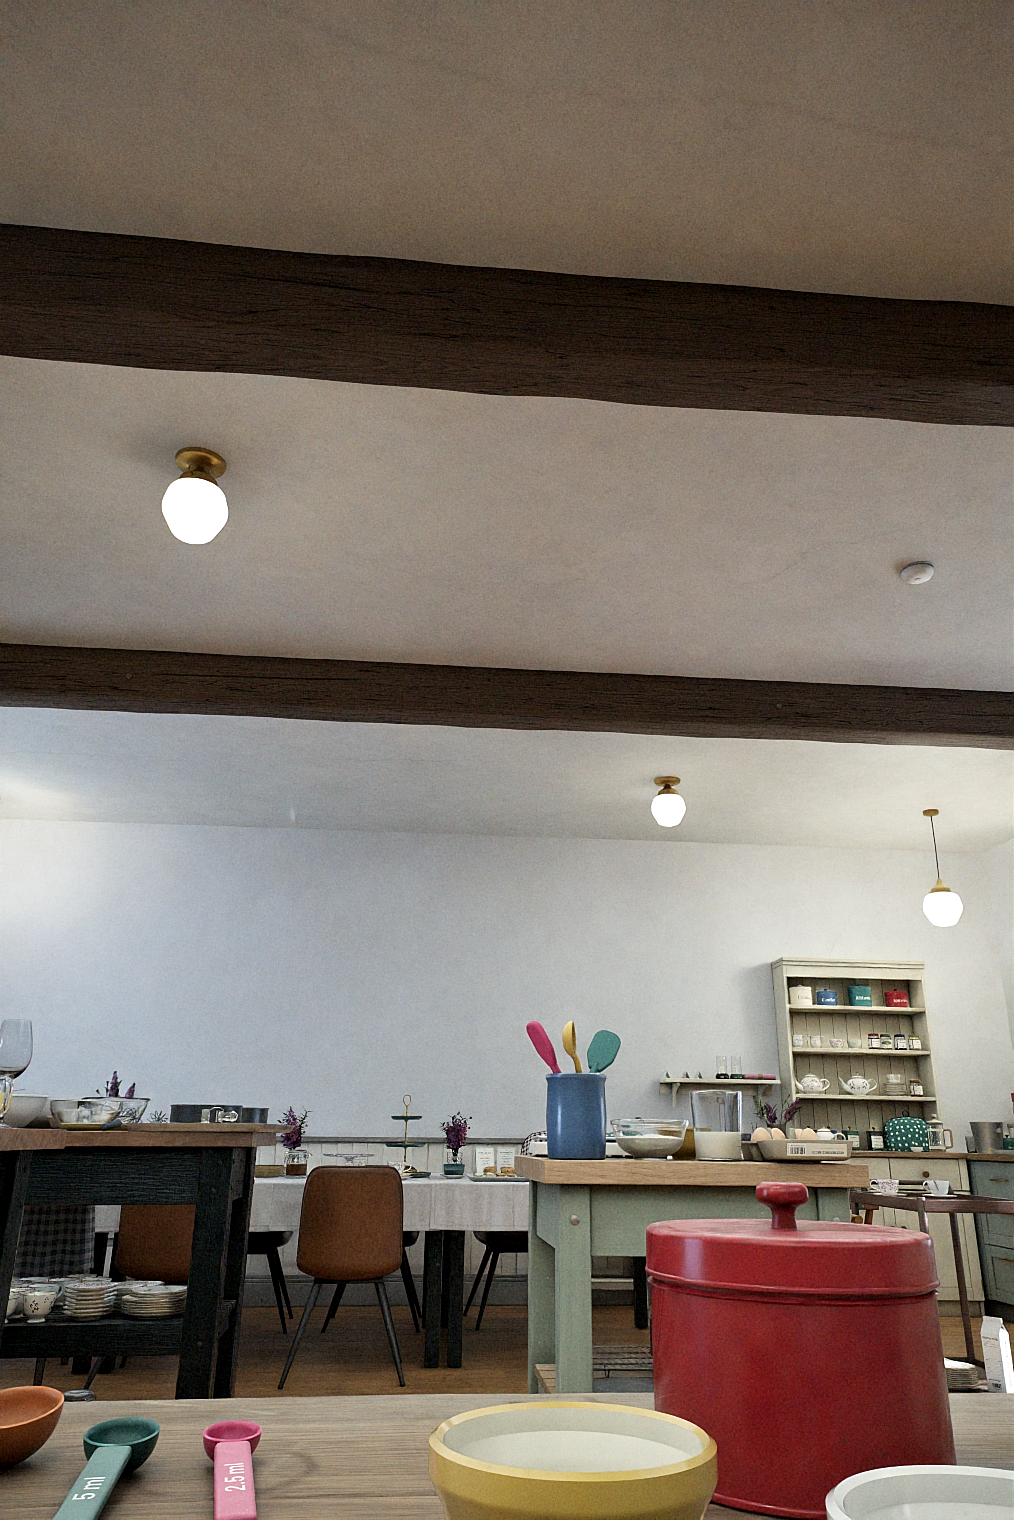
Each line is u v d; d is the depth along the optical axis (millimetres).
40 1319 2964
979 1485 313
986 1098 7288
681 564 3984
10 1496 436
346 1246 4545
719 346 2630
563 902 7453
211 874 7288
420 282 2608
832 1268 438
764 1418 427
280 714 4828
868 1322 435
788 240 2561
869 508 3626
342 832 7468
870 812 6947
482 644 4644
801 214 2491
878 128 2285
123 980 7011
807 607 4296
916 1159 6650
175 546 3903
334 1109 6873
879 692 5011
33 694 4651
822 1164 1982
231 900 7243
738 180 2405
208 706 4746
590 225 2522
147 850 7301
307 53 2141
